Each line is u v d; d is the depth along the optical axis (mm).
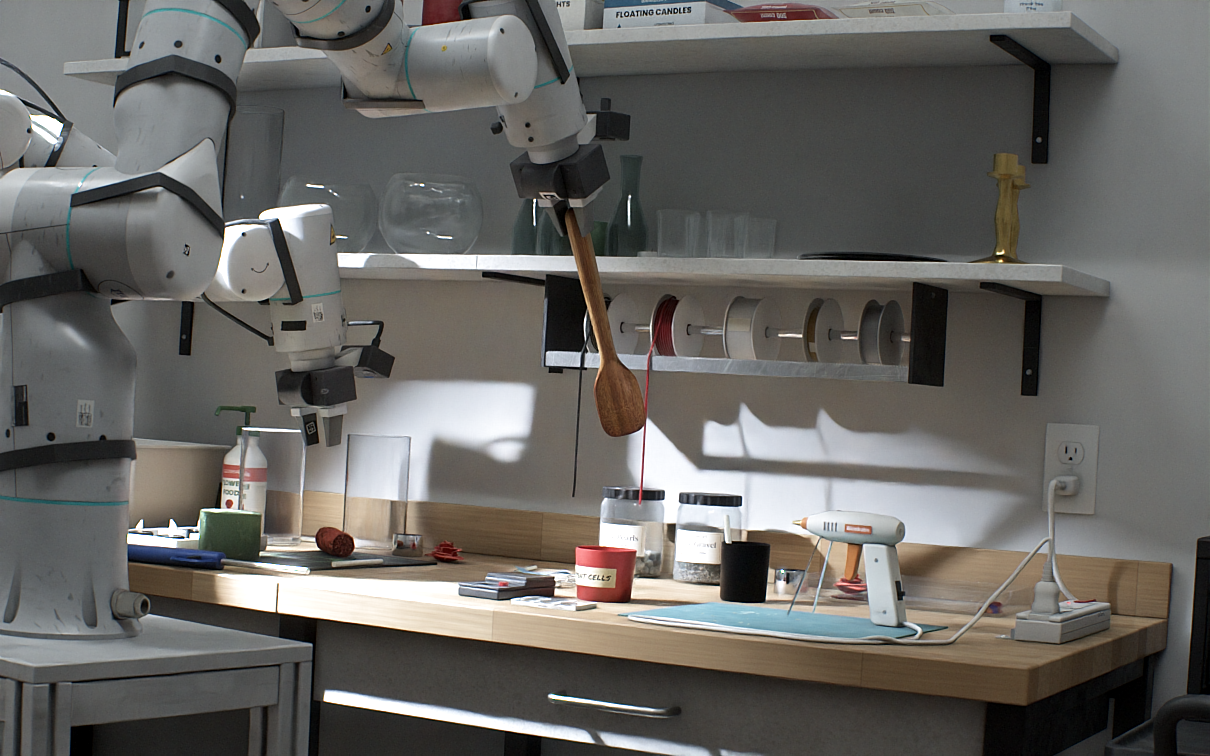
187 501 2973
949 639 2007
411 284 2949
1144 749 1803
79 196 1698
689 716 2059
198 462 2985
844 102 2627
